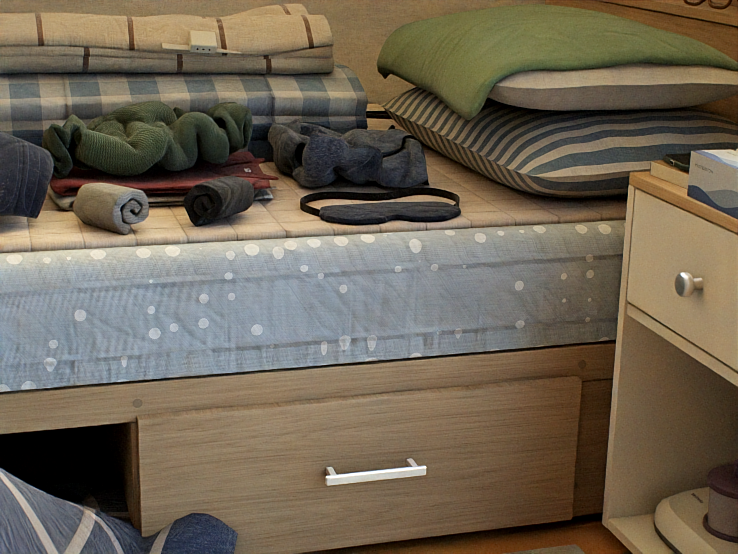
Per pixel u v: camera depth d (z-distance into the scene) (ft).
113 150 5.471
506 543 5.680
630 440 5.596
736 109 6.460
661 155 5.688
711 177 4.706
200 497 5.239
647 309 5.213
